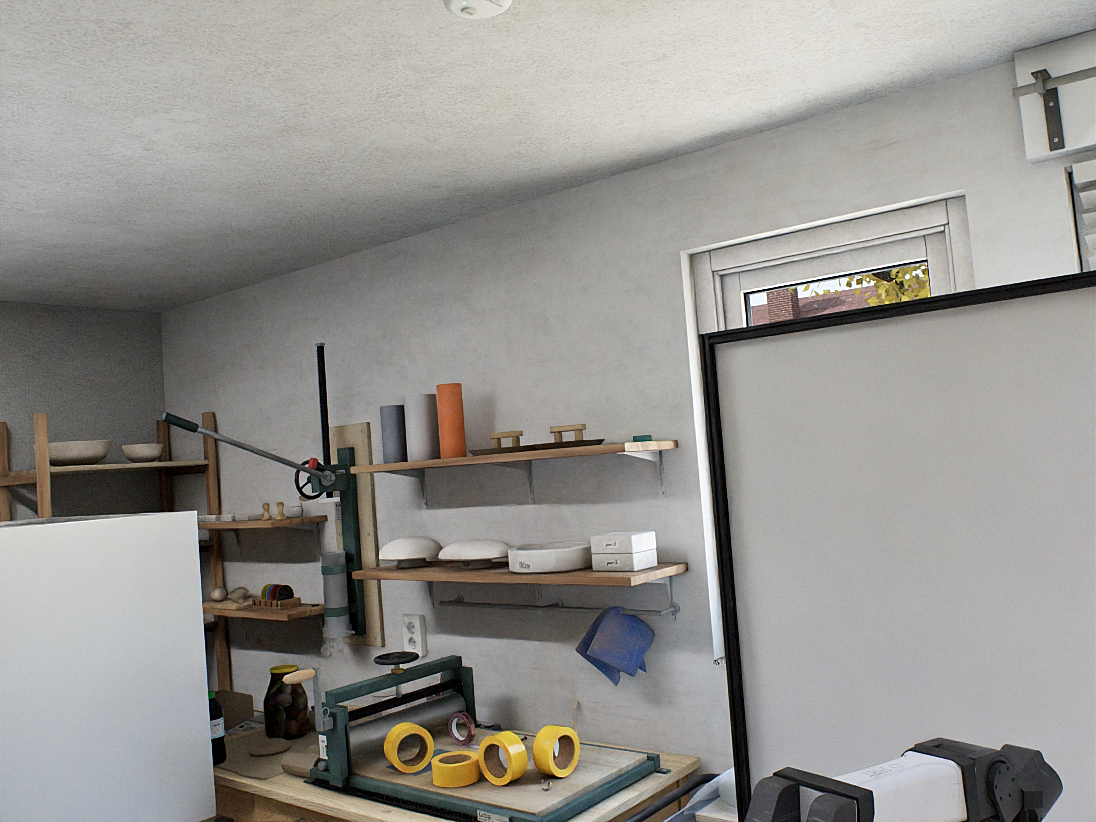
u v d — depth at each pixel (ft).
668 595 8.198
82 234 9.103
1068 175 6.438
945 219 6.973
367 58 5.770
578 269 8.853
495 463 8.788
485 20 5.396
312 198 8.578
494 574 8.338
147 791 7.459
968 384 4.603
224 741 9.537
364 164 7.755
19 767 6.727
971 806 2.759
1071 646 4.308
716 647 8.012
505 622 9.411
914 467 4.770
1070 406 4.316
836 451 5.029
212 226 9.222
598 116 7.074
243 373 12.179
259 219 9.117
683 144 7.865
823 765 5.068
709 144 7.913
